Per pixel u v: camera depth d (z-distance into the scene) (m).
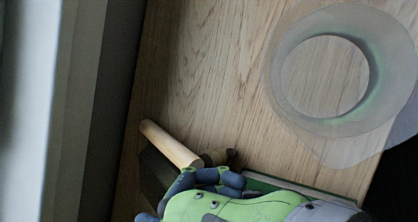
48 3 0.219
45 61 0.228
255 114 0.314
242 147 0.325
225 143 0.332
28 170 0.254
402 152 0.644
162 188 0.300
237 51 0.314
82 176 0.326
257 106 0.312
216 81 0.328
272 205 0.116
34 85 0.237
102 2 0.277
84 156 0.319
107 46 0.318
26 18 0.232
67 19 0.224
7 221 0.277
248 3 0.303
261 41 0.302
